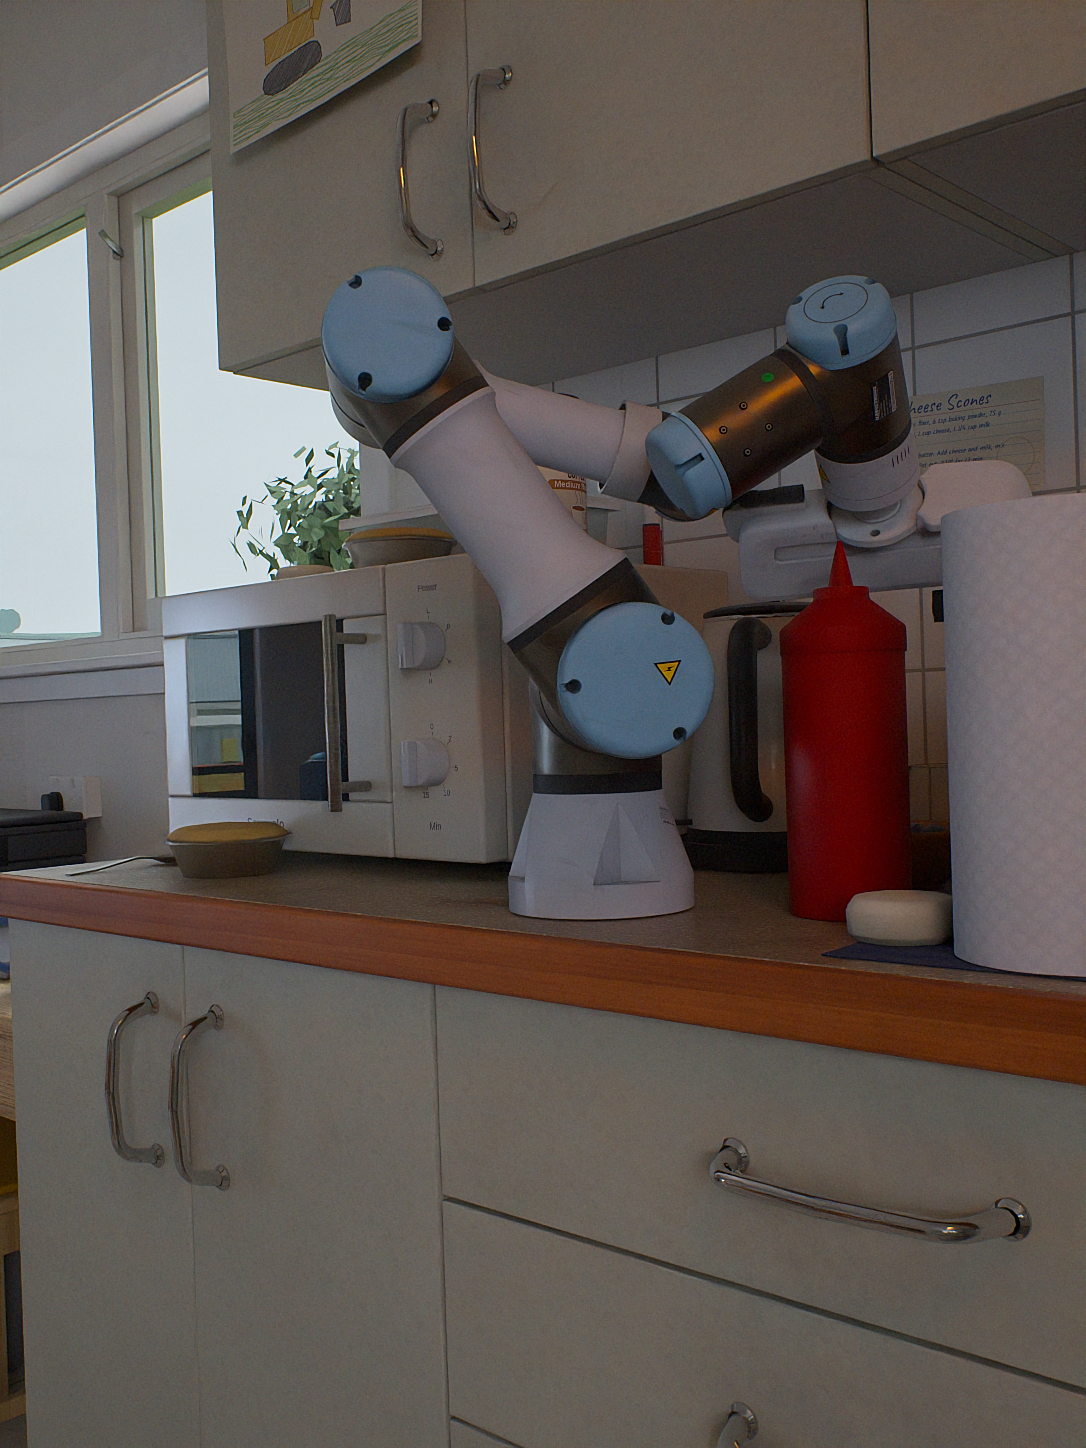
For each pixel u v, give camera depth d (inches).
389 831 48.35
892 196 42.51
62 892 48.74
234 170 59.73
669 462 32.71
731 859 45.54
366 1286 39.76
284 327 57.72
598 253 46.99
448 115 50.90
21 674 97.63
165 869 52.64
